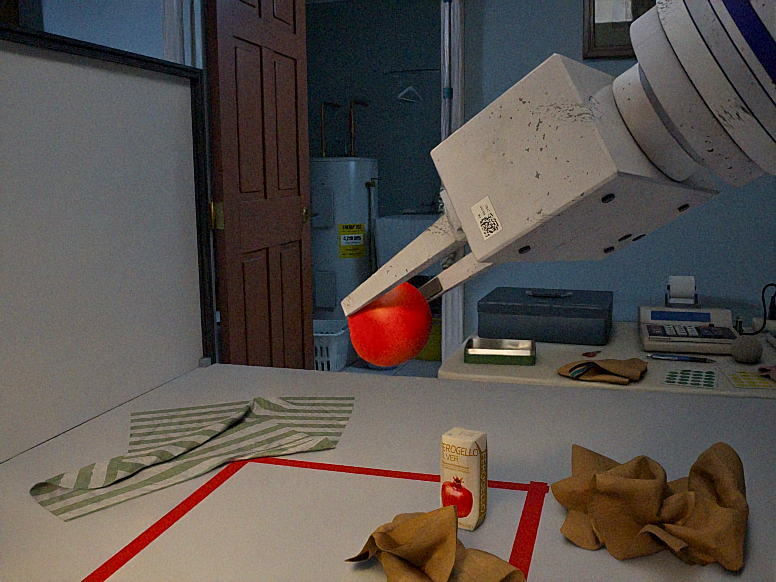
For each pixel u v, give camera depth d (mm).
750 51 284
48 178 1077
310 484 933
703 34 295
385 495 898
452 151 362
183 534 802
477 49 1986
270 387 1361
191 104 1448
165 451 998
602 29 1868
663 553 747
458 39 1983
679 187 359
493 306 1739
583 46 1884
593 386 1383
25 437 1046
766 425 1116
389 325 455
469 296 2094
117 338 1249
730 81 292
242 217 2572
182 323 1446
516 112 336
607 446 1046
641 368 1408
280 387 1361
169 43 2249
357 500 885
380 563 740
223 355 2518
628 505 762
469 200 356
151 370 1349
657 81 311
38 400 1071
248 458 1009
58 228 1102
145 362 1330
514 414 1193
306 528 815
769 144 302
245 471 975
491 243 348
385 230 4372
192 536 798
